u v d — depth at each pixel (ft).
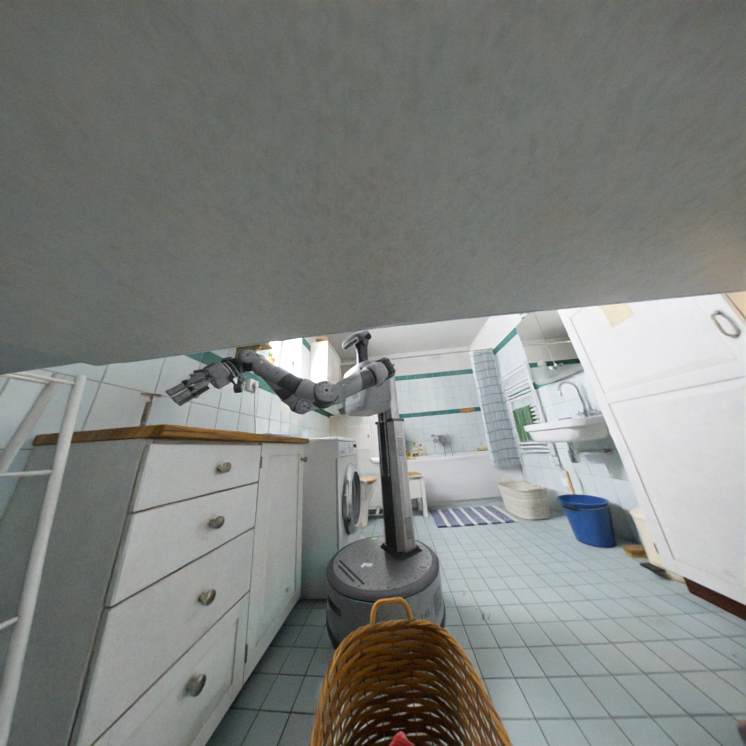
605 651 2.076
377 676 1.677
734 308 2.015
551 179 0.167
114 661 1.050
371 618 1.857
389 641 1.784
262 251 0.215
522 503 5.851
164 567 1.357
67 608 1.085
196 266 0.224
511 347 7.909
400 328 9.906
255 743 1.591
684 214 0.198
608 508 4.129
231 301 0.283
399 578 2.453
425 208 0.186
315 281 0.263
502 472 7.942
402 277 0.268
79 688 0.957
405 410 11.394
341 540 3.545
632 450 3.129
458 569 3.817
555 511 6.141
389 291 0.291
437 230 0.208
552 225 0.207
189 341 0.369
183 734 1.316
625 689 1.738
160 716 1.213
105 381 1.951
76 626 1.051
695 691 1.654
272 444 2.845
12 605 1.119
